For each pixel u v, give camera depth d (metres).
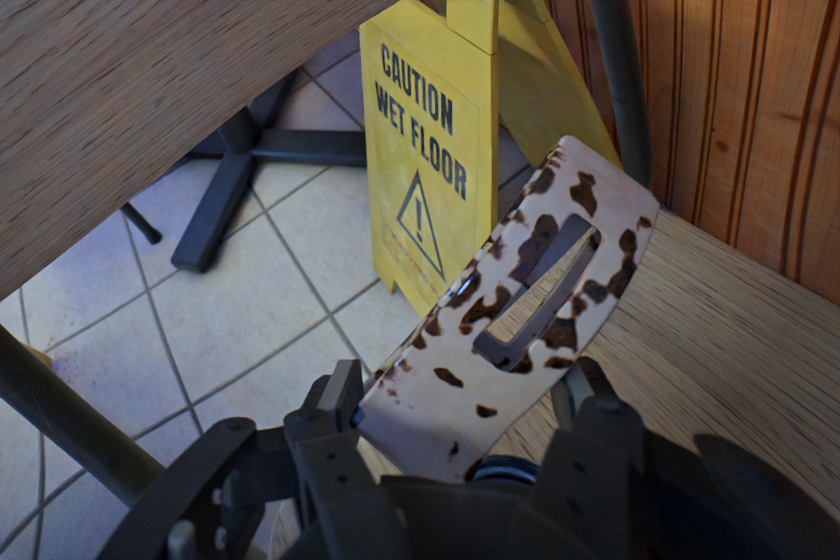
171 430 0.790
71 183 0.228
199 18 0.243
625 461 0.105
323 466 0.112
